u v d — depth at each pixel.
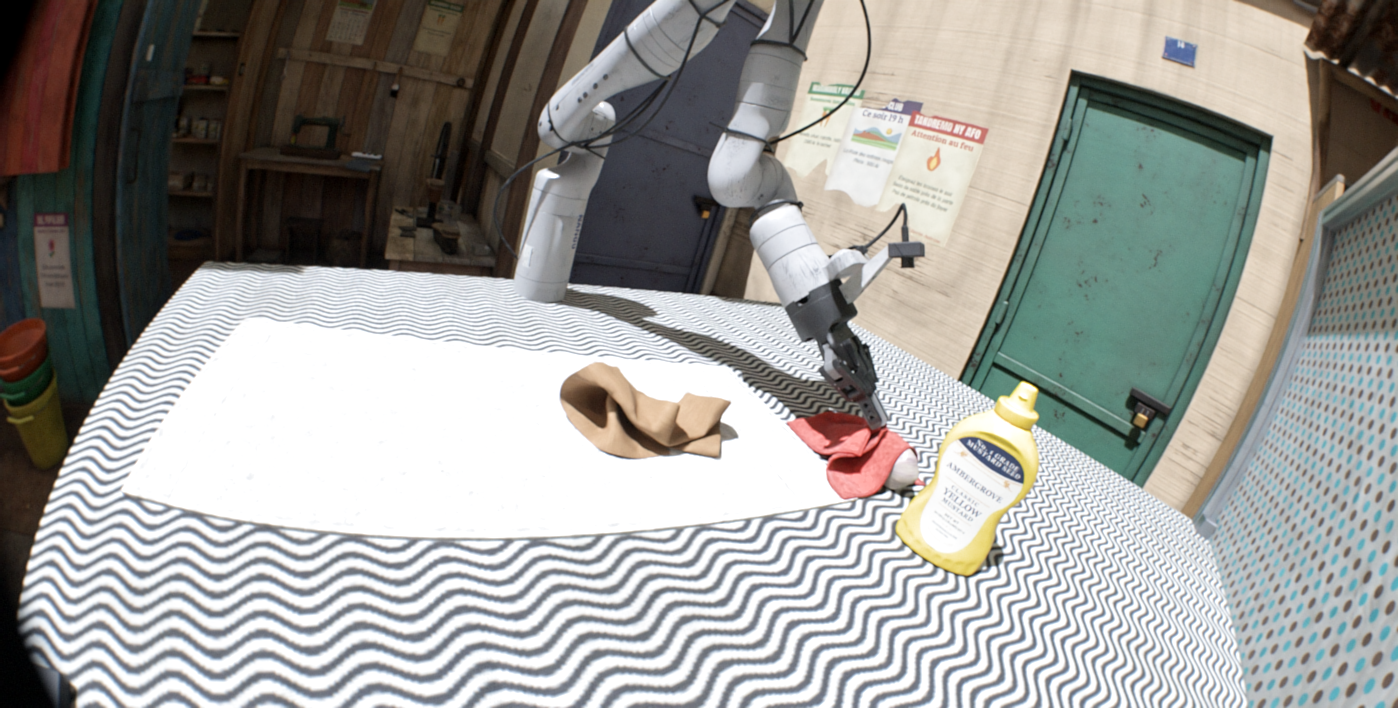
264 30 1.253
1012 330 1.540
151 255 0.614
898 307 1.810
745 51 2.089
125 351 0.523
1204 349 1.029
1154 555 0.492
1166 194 1.128
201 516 0.121
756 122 0.494
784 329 1.001
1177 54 0.978
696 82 2.008
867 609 0.314
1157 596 0.390
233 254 1.666
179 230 1.308
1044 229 1.442
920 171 1.736
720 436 0.492
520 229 1.723
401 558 0.206
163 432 0.130
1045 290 1.454
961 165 1.613
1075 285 1.376
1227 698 0.209
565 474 0.346
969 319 1.602
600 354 0.586
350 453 0.249
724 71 2.073
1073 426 1.364
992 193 1.534
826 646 0.270
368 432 0.278
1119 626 0.332
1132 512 0.626
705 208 2.341
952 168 1.639
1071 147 1.351
